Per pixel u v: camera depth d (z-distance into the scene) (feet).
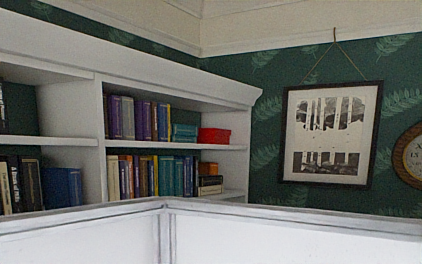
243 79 5.819
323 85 5.186
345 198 5.430
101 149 3.584
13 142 2.910
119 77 3.634
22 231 1.602
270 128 5.768
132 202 2.137
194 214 2.235
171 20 5.449
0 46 2.676
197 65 6.083
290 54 5.391
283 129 5.595
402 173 4.851
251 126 5.915
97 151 3.580
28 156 3.093
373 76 4.926
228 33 5.784
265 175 5.970
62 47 3.008
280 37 5.336
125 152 4.947
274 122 5.717
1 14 2.536
